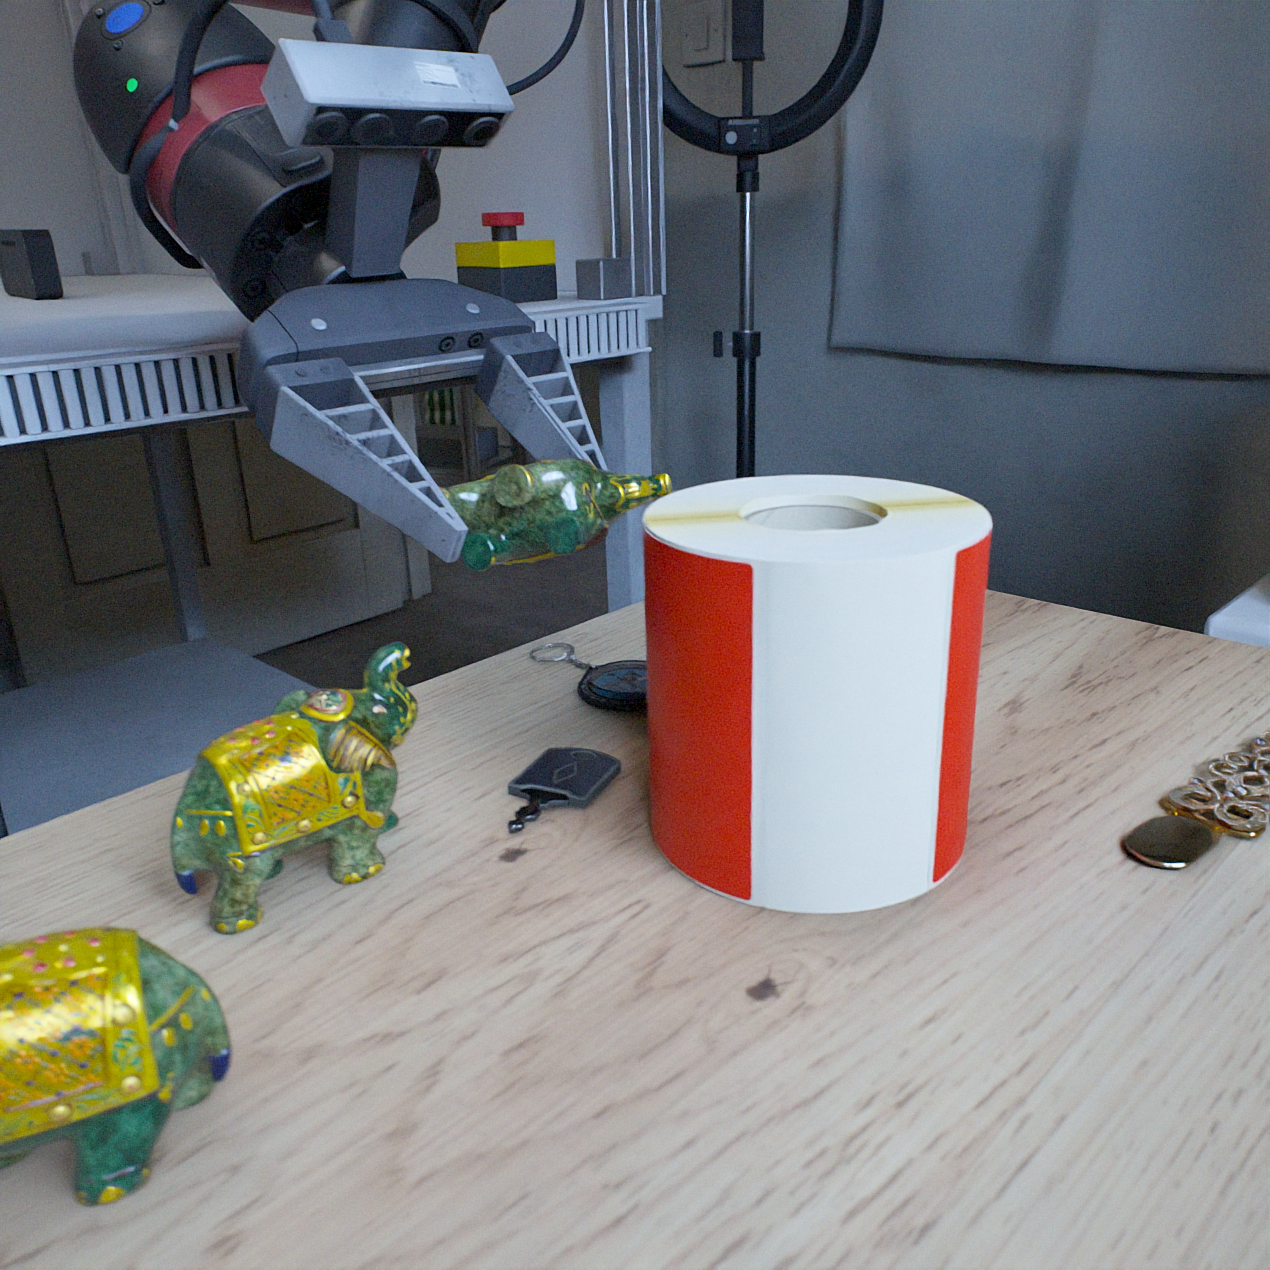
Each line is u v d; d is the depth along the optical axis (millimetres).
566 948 306
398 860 350
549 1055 267
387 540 2786
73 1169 233
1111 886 327
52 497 2189
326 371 422
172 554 1985
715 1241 219
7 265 1291
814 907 317
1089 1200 226
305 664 2540
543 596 2946
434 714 453
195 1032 239
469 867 345
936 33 1495
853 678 292
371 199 440
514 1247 219
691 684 310
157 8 499
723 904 323
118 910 330
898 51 1542
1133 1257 214
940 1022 274
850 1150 238
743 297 1374
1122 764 396
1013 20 1435
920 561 285
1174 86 1344
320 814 323
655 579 316
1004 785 384
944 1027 273
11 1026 216
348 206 442
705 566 294
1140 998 281
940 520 315
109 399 717
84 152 1791
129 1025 224
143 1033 226
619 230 1069
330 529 2672
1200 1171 232
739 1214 224
